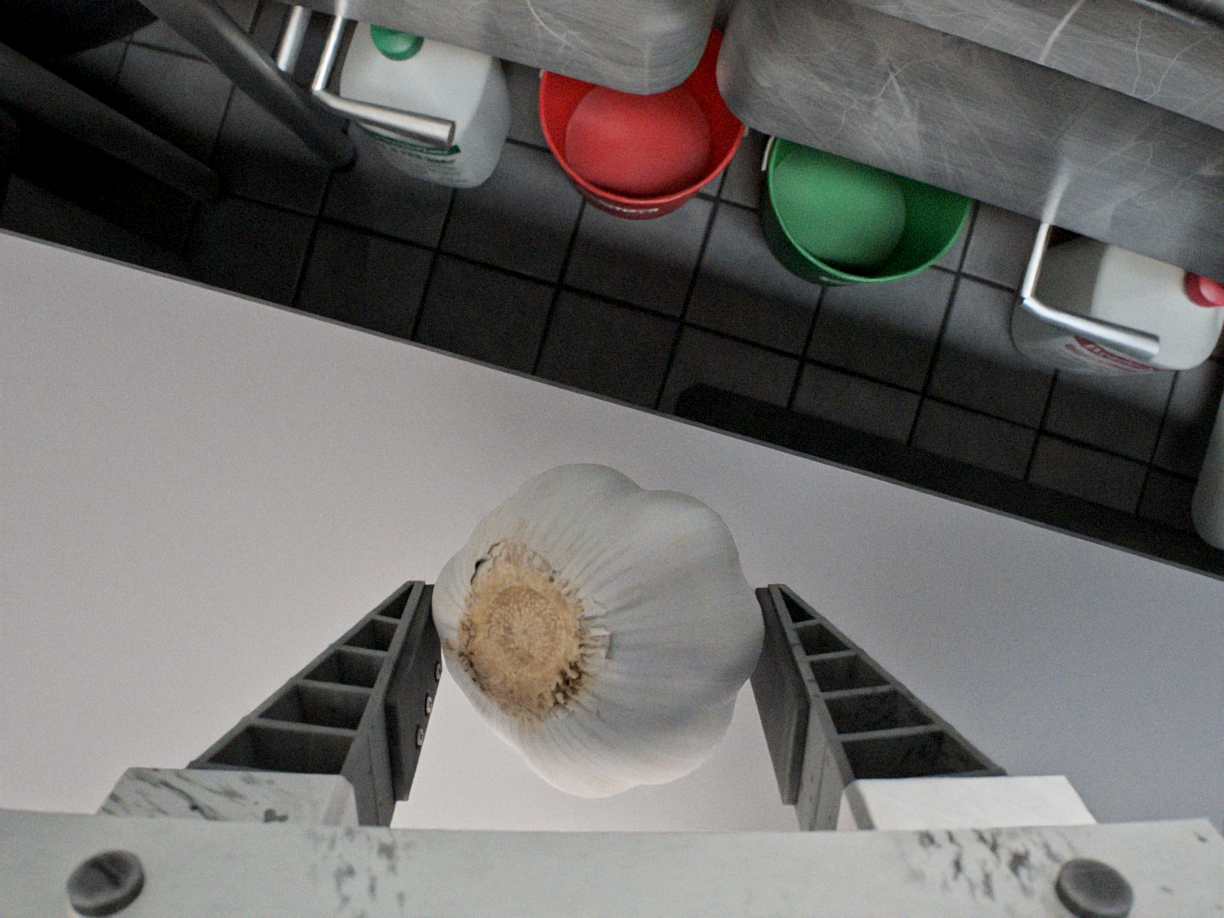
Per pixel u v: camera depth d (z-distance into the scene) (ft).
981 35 0.766
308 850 0.241
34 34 3.163
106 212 3.576
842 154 1.508
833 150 1.502
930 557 0.871
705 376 3.567
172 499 0.880
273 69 2.584
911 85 1.158
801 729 0.383
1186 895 0.224
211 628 0.885
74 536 0.883
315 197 3.559
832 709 0.381
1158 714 0.874
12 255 0.873
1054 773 0.878
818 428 3.543
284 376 0.873
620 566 0.387
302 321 0.871
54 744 0.893
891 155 1.440
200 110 3.552
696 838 0.248
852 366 3.556
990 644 0.873
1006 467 3.561
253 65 2.457
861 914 0.223
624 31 1.263
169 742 0.890
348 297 3.574
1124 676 0.872
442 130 1.630
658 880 0.234
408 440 0.874
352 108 1.640
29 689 0.891
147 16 3.386
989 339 3.541
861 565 0.872
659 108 3.516
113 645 0.887
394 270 3.568
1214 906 0.220
